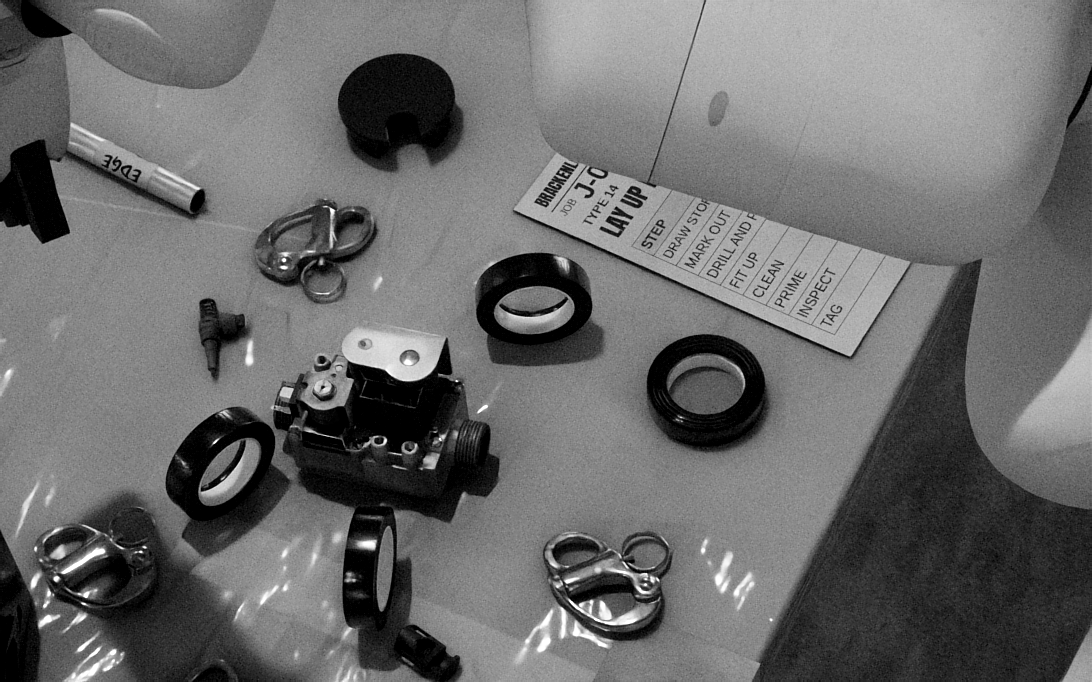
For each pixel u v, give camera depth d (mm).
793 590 1161
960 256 752
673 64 726
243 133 1345
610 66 728
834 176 734
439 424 1184
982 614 1985
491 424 1226
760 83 725
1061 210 815
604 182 1304
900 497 2052
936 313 1245
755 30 725
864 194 736
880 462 2073
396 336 1168
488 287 1209
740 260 1269
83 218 1320
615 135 742
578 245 1284
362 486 1211
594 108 736
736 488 1194
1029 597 1990
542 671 1147
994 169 727
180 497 1169
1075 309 786
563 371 1241
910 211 737
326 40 1379
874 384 1222
